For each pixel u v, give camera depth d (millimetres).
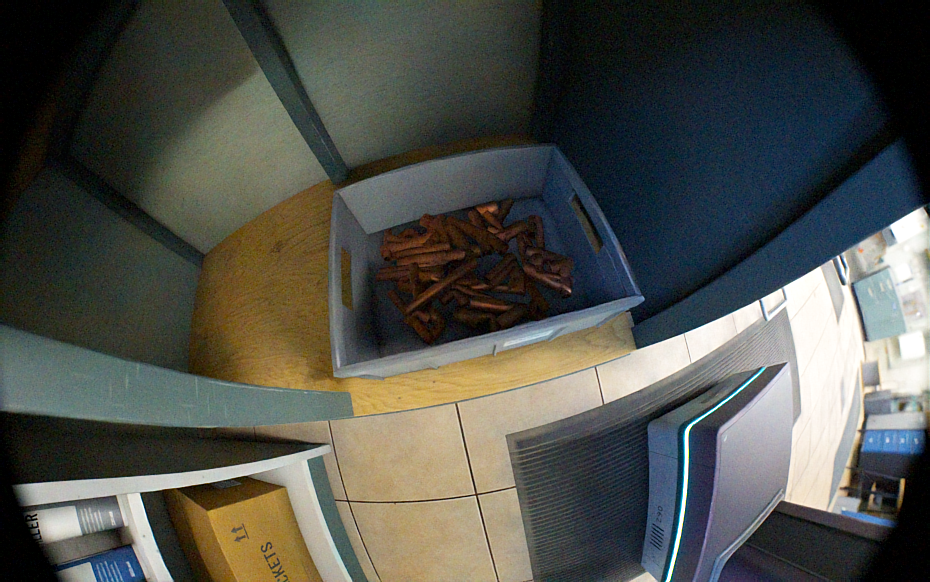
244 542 170
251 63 149
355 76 297
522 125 508
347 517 422
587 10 123
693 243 211
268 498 284
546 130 463
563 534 377
